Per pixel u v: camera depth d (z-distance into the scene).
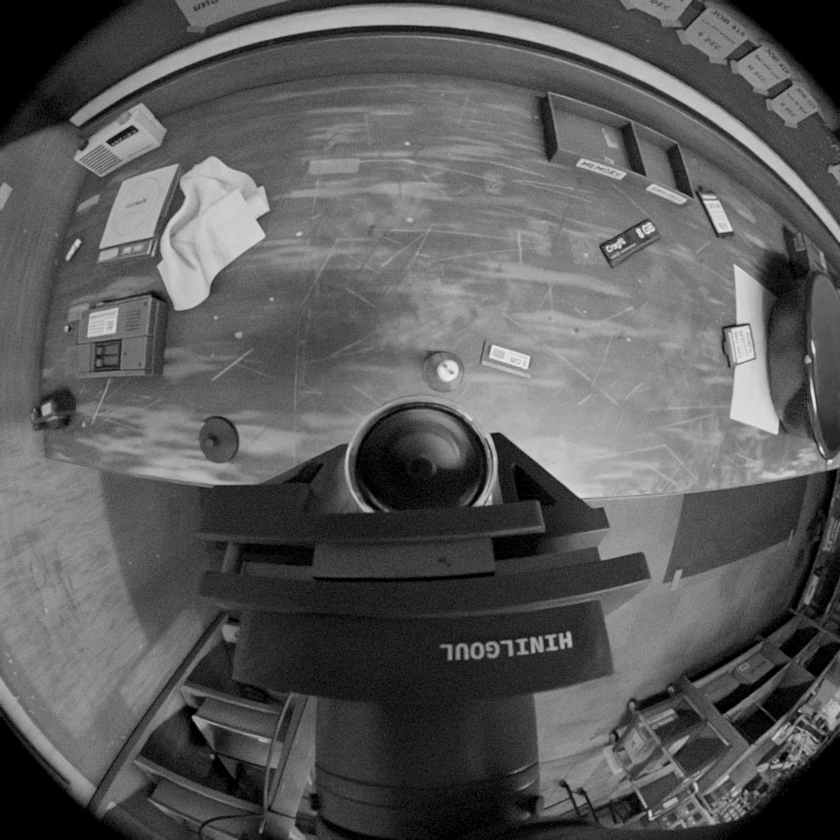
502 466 0.115
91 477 0.536
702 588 1.351
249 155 0.372
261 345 0.403
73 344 0.375
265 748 0.683
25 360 0.319
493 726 0.050
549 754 1.420
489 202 0.402
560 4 0.181
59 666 0.265
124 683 0.459
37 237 0.269
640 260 0.421
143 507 0.737
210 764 0.646
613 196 0.410
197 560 1.002
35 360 0.348
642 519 1.270
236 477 0.415
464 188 0.399
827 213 0.282
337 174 0.386
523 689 0.050
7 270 0.215
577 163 0.385
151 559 0.741
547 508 0.101
